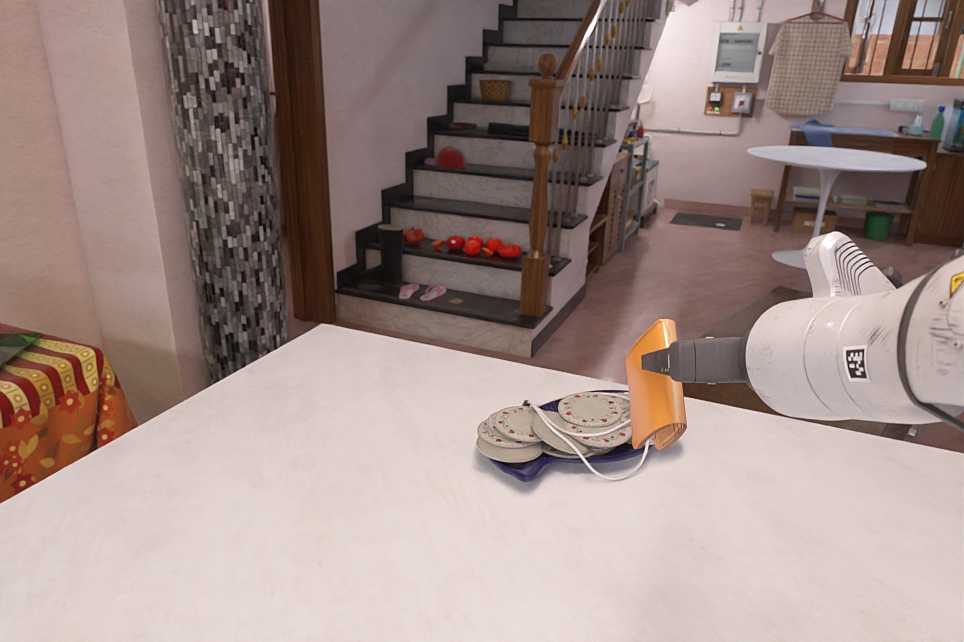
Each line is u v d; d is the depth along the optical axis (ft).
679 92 19.483
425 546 2.799
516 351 10.256
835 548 2.852
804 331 1.254
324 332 4.878
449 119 13.948
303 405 3.876
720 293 13.247
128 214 6.497
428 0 12.445
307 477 3.228
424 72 12.756
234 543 2.787
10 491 4.455
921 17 17.026
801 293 8.813
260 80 5.816
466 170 12.493
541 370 4.384
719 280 14.022
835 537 2.918
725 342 1.503
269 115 6.036
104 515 2.931
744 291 13.398
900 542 2.899
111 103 6.118
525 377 4.283
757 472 3.363
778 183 19.226
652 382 1.991
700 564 2.741
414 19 12.106
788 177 17.565
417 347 4.674
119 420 5.087
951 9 16.861
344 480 3.213
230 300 6.228
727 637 2.399
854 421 5.706
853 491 3.235
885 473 3.383
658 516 3.021
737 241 17.062
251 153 5.886
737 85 18.832
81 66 6.117
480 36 14.744
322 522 2.924
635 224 17.082
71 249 6.805
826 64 17.622
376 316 11.096
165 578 2.595
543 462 3.205
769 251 16.248
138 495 3.066
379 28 11.144
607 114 12.629
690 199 20.324
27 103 6.170
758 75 18.270
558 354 10.358
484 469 3.327
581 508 3.060
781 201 17.817
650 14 15.181
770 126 18.838
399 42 11.777
